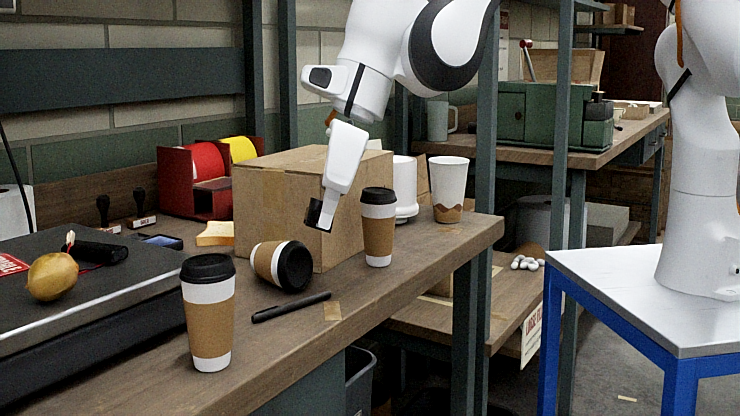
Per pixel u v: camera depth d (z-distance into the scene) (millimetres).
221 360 729
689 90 1071
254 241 1110
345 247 1113
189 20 1590
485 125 1517
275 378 759
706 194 1043
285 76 1843
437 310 1805
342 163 807
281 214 1070
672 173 1099
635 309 1005
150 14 1485
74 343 684
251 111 1735
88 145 1377
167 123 1562
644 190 4448
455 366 1456
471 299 1418
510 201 3827
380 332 1787
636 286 1103
